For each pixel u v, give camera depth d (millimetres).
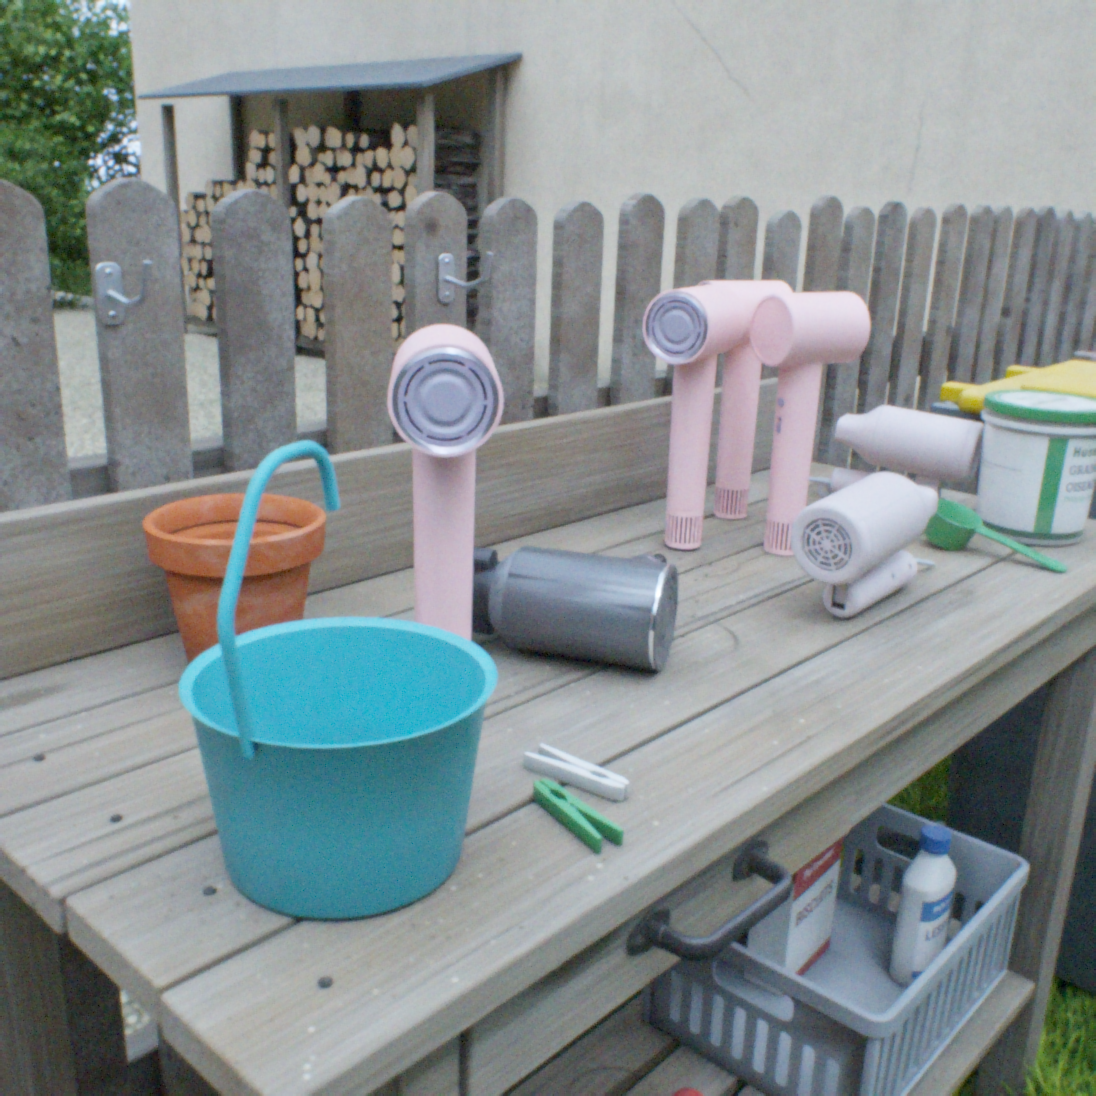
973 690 1025
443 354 687
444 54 7083
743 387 1258
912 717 859
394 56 7390
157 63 9292
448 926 576
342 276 1103
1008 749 1721
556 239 1324
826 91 5430
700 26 5821
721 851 686
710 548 1199
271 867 565
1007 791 1739
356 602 1011
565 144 6574
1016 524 1244
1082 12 4618
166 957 545
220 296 1022
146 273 887
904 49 5138
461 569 769
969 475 1311
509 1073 618
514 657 906
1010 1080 1491
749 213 1572
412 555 1102
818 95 5461
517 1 6603
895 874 1862
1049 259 2402
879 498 975
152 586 904
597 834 642
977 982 1428
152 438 996
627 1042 1315
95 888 595
